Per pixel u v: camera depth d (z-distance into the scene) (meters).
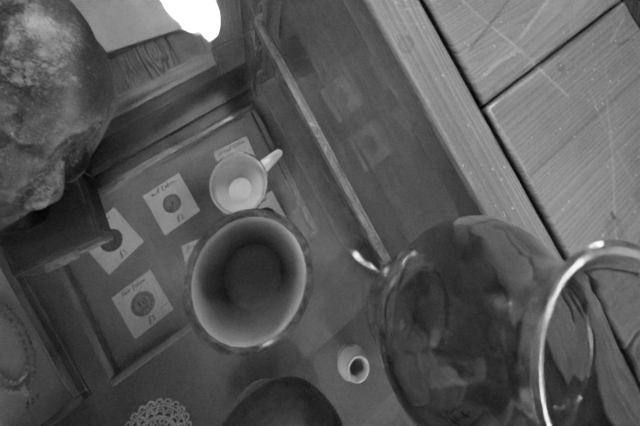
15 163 0.175
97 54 0.204
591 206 0.314
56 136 0.185
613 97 0.344
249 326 0.195
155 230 0.669
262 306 0.222
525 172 0.302
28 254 0.373
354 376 0.643
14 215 0.182
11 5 0.177
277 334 0.178
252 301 0.226
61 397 0.591
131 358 0.625
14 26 0.175
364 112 0.507
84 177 0.411
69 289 0.601
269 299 0.226
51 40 0.183
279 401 0.170
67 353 0.604
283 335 0.178
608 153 0.330
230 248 0.211
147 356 0.614
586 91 0.336
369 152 0.556
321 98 0.630
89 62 0.198
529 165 0.304
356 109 0.525
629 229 0.321
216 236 0.181
